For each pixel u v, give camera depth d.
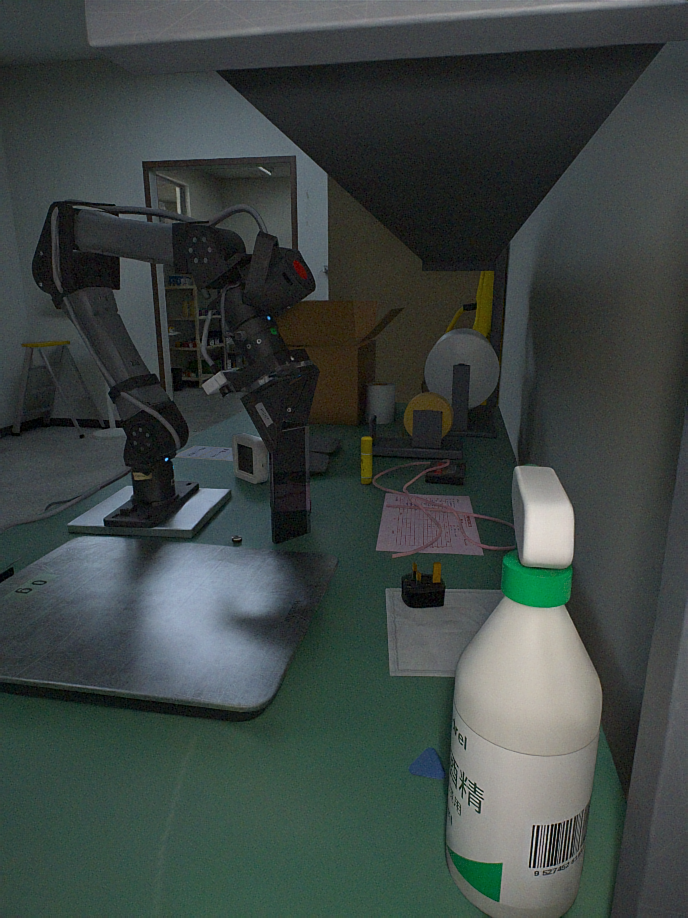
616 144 0.767
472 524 0.879
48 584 0.627
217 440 1.395
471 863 0.319
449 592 0.674
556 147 0.443
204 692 0.456
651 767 0.239
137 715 0.475
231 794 0.400
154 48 0.200
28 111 4.953
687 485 0.216
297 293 0.727
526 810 0.294
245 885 0.338
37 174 5.076
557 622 0.292
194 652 0.507
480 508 0.947
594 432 0.812
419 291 3.337
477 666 0.304
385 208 0.743
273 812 0.386
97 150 4.936
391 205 0.719
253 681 0.469
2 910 0.323
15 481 3.949
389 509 0.937
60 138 4.964
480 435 1.430
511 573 0.293
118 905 0.326
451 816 0.333
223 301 0.715
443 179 0.562
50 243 0.816
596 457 0.793
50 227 0.810
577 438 0.925
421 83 0.312
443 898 0.331
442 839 0.367
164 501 0.886
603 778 0.414
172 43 0.196
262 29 0.188
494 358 1.427
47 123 4.951
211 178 9.159
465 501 0.979
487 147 0.443
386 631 0.596
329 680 0.519
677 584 0.221
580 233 0.982
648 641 0.552
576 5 0.172
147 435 0.840
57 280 0.820
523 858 0.301
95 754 0.434
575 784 0.294
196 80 4.665
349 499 0.988
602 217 0.827
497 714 0.289
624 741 0.610
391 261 3.317
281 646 0.516
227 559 0.688
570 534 0.265
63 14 4.004
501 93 0.327
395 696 0.499
